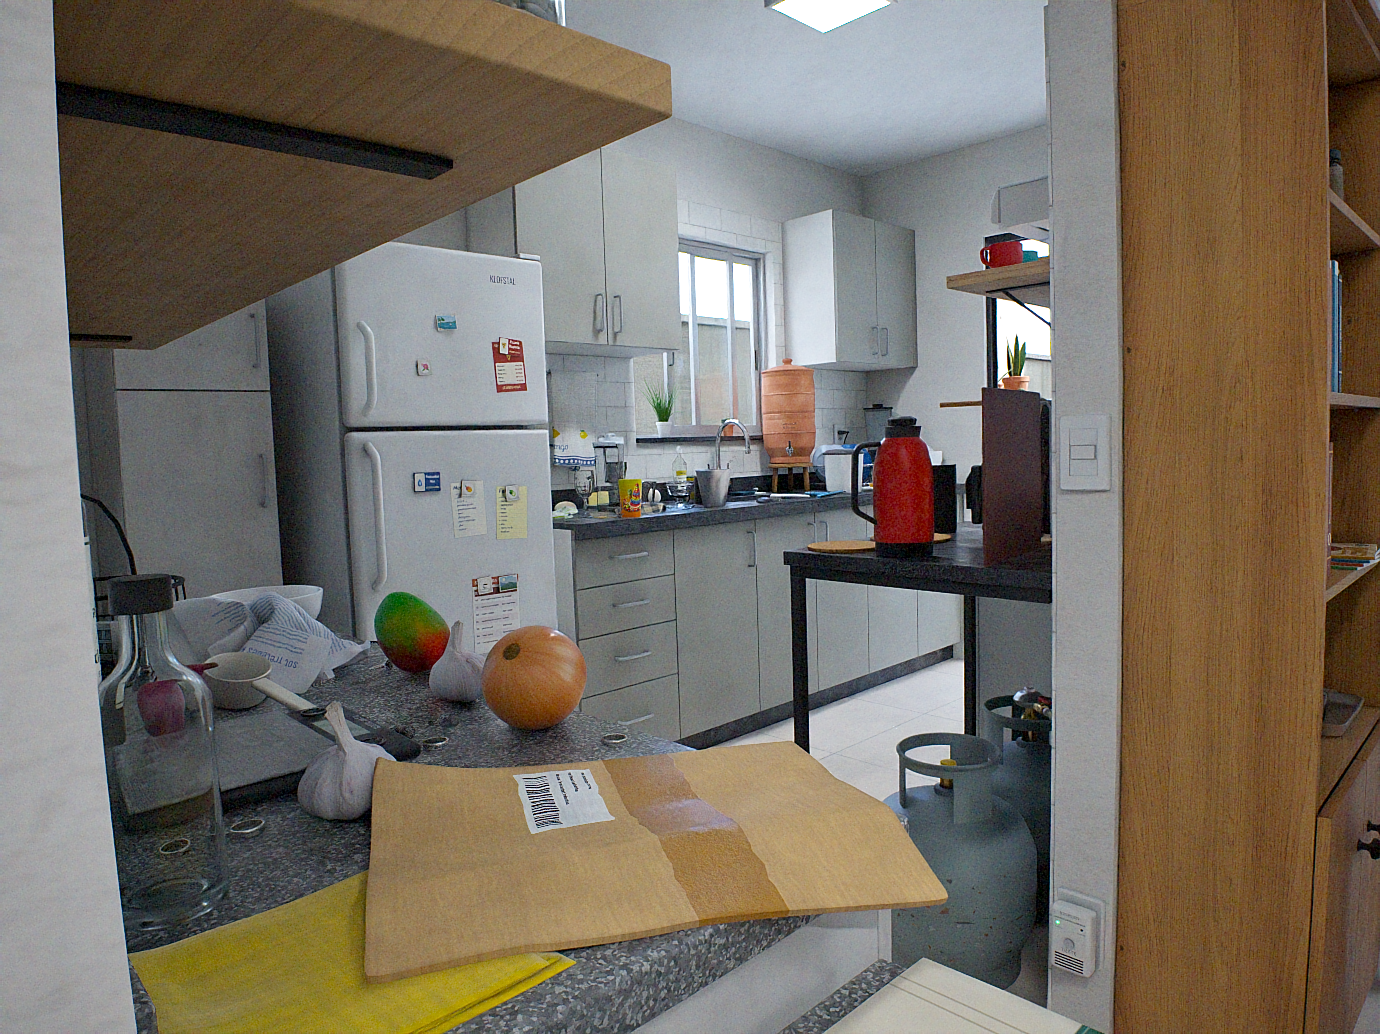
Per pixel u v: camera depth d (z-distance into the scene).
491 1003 0.361
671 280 3.347
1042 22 2.960
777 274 4.253
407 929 0.403
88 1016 0.148
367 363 2.141
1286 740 1.233
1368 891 1.488
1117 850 1.424
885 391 4.702
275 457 2.566
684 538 3.091
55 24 0.277
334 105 0.359
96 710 0.148
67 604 0.145
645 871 0.453
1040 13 2.895
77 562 0.146
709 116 3.771
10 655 0.139
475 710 0.787
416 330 2.277
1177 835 1.352
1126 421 1.365
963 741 1.939
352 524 2.192
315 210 0.512
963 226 4.301
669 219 3.330
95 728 0.148
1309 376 1.182
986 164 4.187
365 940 0.405
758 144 4.141
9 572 0.139
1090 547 1.407
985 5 2.836
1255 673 1.258
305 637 0.886
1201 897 1.331
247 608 0.905
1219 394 1.266
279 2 0.274
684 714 3.116
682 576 3.090
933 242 4.426
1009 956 1.744
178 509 2.131
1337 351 1.388
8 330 0.138
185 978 0.373
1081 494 1.411
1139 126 1.314
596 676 2.839
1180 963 1.359
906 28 2.993
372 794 0.535
